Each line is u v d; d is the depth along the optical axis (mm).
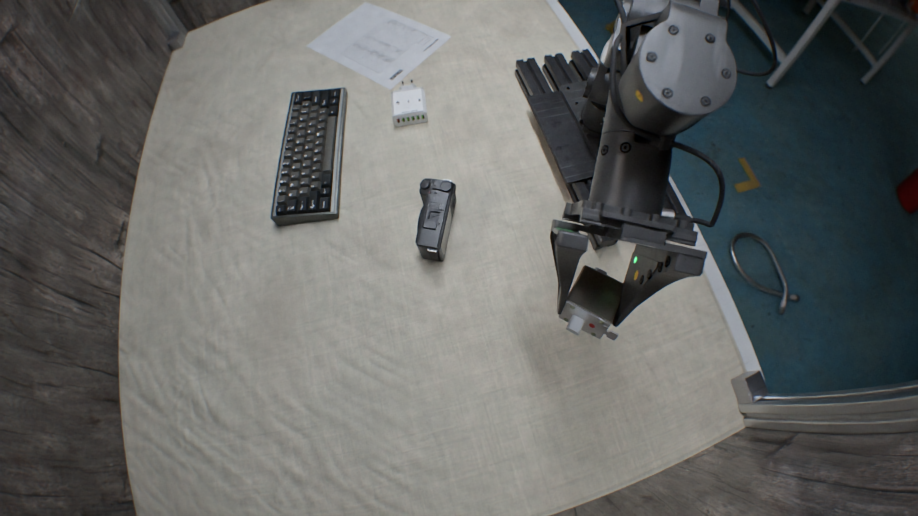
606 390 477
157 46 740
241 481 423
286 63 751
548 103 622
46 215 380
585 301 304
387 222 584
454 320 520
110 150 560
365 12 816
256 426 457
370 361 497
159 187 626
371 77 718
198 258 563
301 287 542
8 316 268
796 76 1805
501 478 434
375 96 697
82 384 385
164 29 771
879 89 1844
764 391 430
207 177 630
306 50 766
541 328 514
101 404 411
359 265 555
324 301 533
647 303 524
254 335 511
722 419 451
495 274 547
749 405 430
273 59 760
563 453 445
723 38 162
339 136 631
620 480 427
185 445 438
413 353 502
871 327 1182
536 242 567
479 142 645
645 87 174
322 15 822
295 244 571
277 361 496
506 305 528
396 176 619
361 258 560
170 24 768
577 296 307
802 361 1157
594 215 227
